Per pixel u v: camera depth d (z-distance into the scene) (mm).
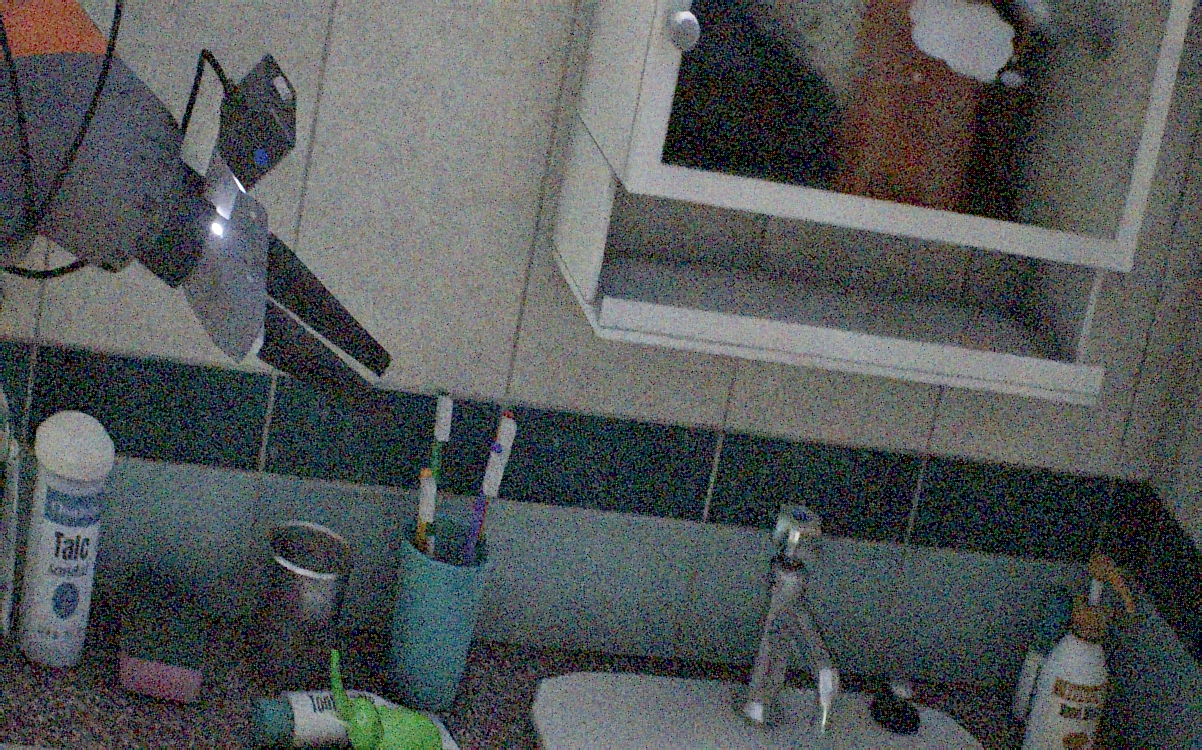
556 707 2346
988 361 2337
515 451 2384
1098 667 2477
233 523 2322
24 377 2223
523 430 2380
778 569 2384
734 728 2398
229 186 1958
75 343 2228
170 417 2275
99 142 1901
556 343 2363
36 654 2199
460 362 2341
